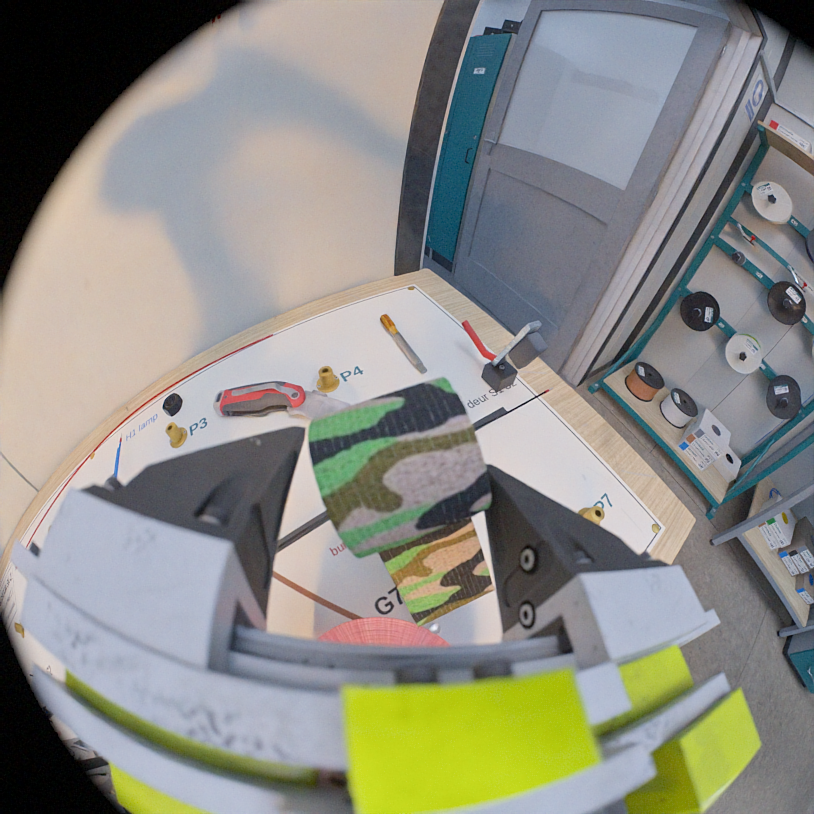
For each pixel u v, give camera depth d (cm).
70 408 13.0
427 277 44.7
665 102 51.0
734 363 123.8
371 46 10.8
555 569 7.1
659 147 66.8
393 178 29.6
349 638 16.2
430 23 10.0
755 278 105.3
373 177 27.8
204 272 21.8
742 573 131.1
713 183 77.2
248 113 10.7
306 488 24.1
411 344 35.6
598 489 31.0
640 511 30.8
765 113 39.9
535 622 7.3
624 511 30.3
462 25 11.3
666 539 29.7
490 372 33.3
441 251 196.8
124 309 15.2
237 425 25.0
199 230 17.6
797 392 102.0
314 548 21.8
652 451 158.6
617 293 121.5
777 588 108.4
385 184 29.7
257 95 9.4
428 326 38.0
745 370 120.6
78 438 15.6
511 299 169.1
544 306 155.0
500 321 185.8
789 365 111.9
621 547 8.6
